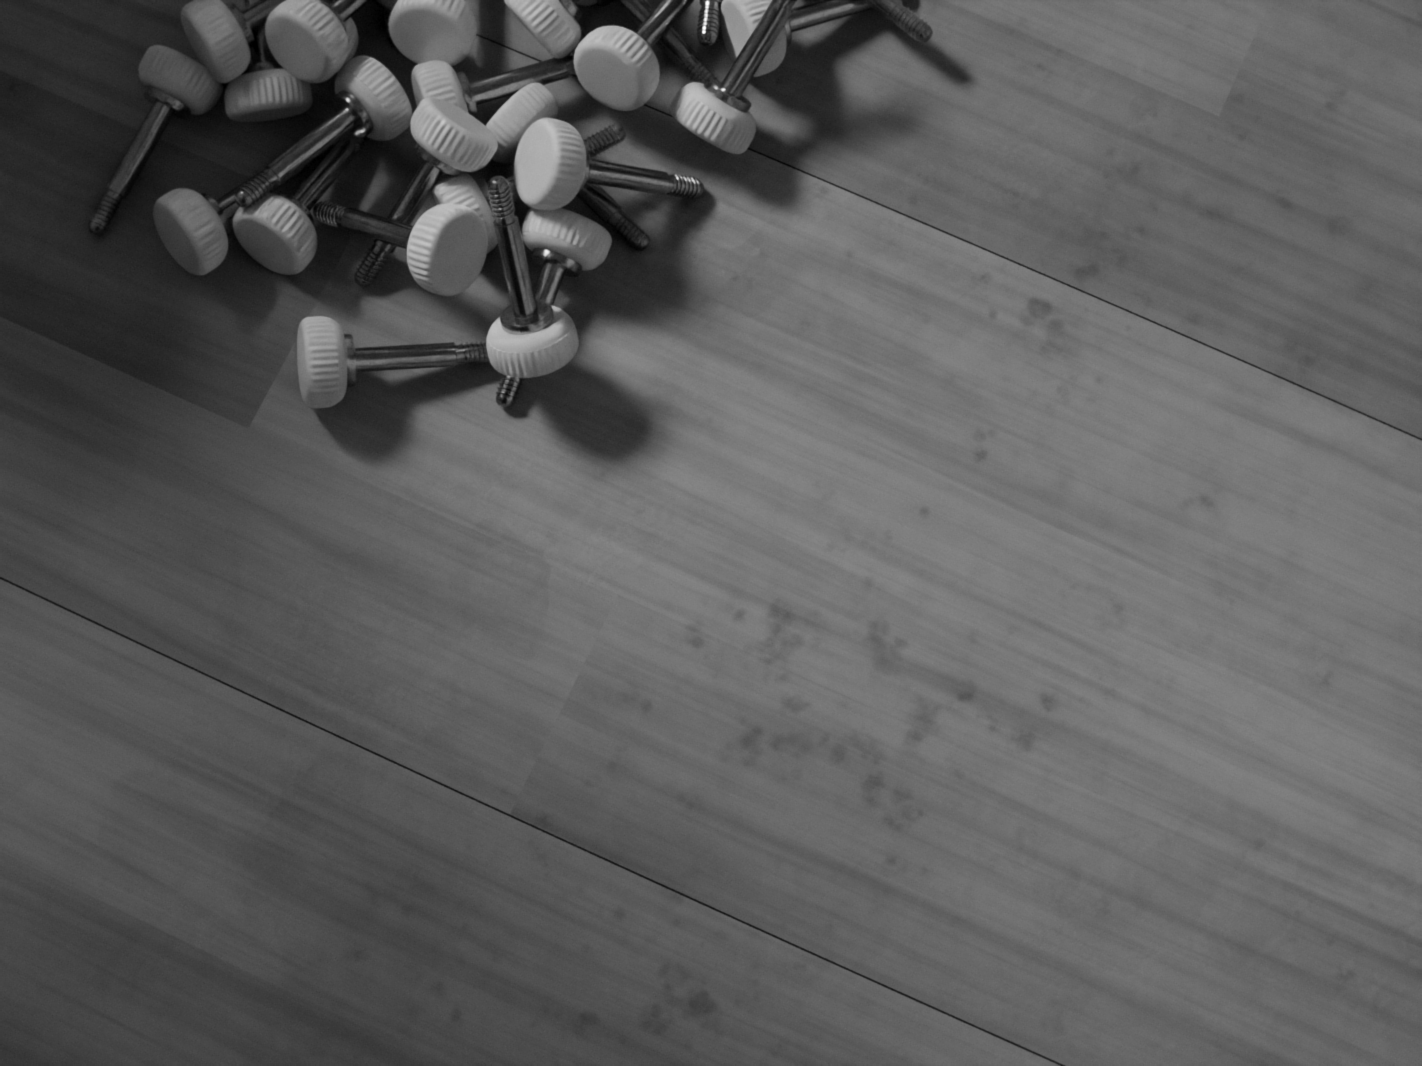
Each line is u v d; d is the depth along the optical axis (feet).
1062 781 2.961
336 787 2.951
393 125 3.082
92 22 3.189
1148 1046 2.886
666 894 2.924
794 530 3.033
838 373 3.082
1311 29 3.204
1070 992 2.901
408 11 3.094
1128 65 3.188
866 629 3.004
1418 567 3.030
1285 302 3.111
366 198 3.132
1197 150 3.160
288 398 3.067
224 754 2.959
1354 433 3.070
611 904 2.921
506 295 3.102
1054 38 3.196
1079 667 2.995
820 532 3.033
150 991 2.889
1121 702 2.985
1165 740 2.974
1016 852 2.940
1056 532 3.036
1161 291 3.113
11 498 3.033
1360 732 2.979
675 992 2.896
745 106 3.105
